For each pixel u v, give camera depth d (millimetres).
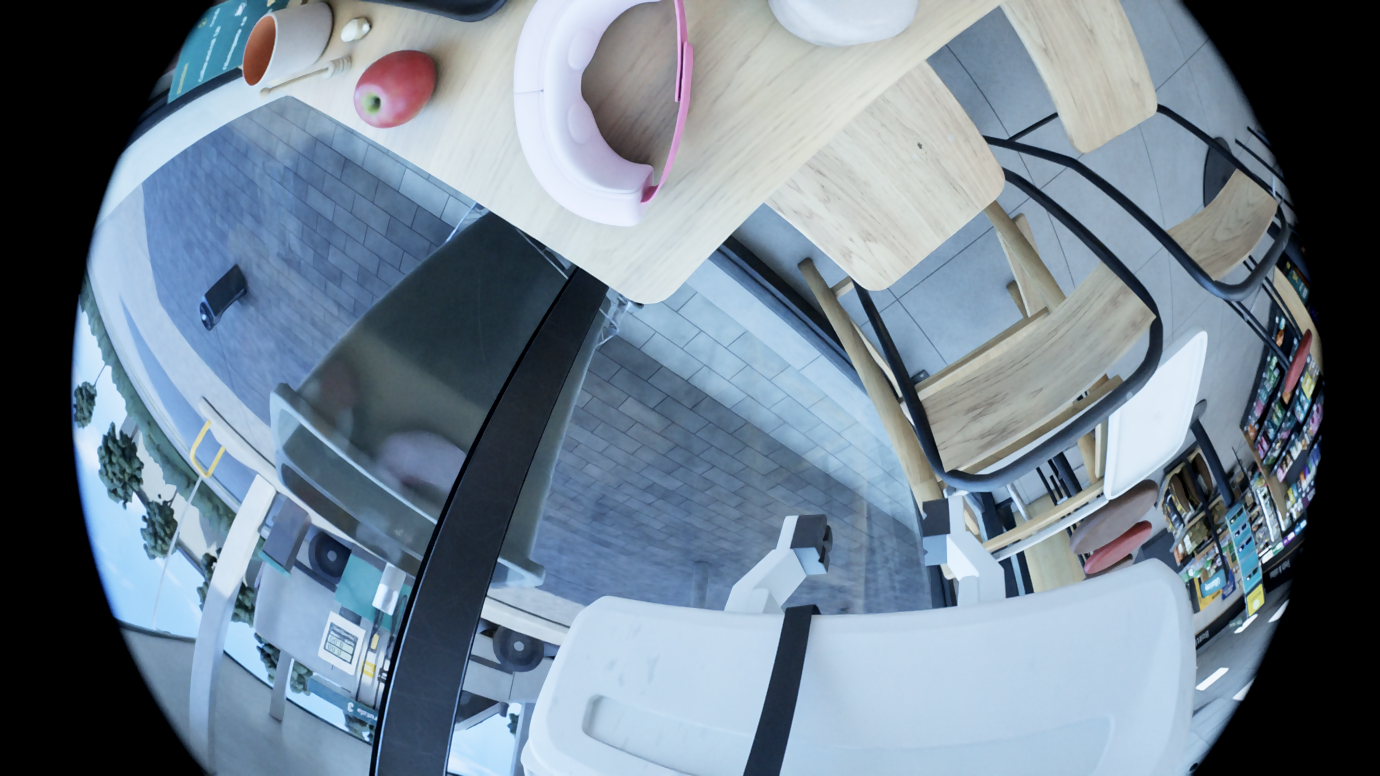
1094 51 221
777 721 70
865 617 92
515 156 271
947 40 172
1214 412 1162
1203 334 221
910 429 609
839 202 543
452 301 643
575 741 87
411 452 483
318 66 165
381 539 755
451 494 305
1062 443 315
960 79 644
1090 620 51
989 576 86
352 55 171
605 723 93
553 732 91
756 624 105
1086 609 54
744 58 214
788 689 78
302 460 474
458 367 608
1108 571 982
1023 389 392
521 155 271
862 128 457
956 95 679
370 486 585
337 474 532
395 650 199
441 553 257
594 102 242
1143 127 465
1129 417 365
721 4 184
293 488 591
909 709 63
